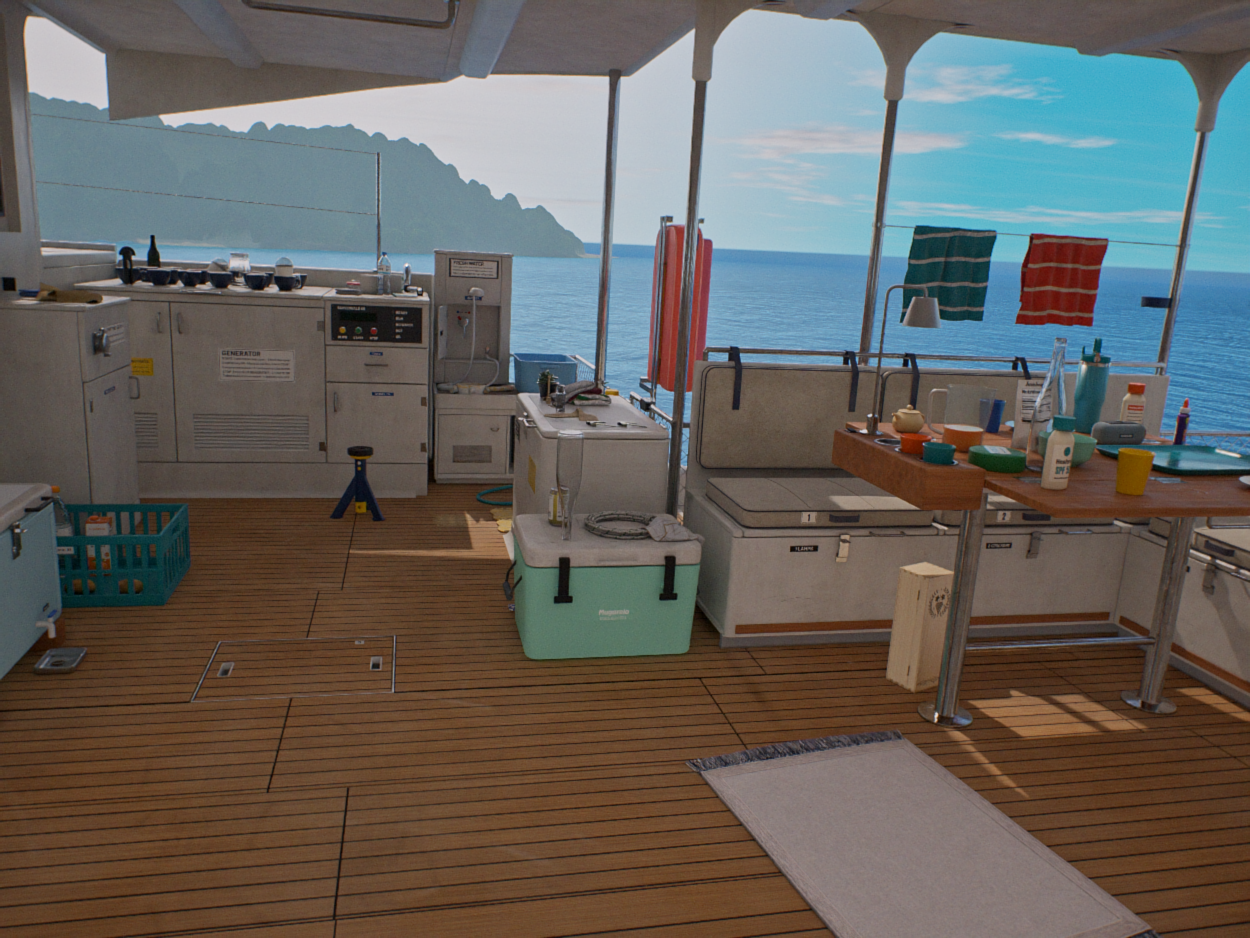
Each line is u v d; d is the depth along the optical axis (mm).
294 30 3979
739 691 2713
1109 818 2177
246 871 1827
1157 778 2366
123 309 3721
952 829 2083
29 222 3688
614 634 2857
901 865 1947
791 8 3181
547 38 3859
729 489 3136
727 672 2834
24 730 2288
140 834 1920
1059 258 3563
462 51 4212
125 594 3065
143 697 2482
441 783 2164
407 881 1825
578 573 2778
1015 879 1922
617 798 2144
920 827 2084
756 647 3031
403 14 3592
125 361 3751
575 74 4545
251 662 2726
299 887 1791
